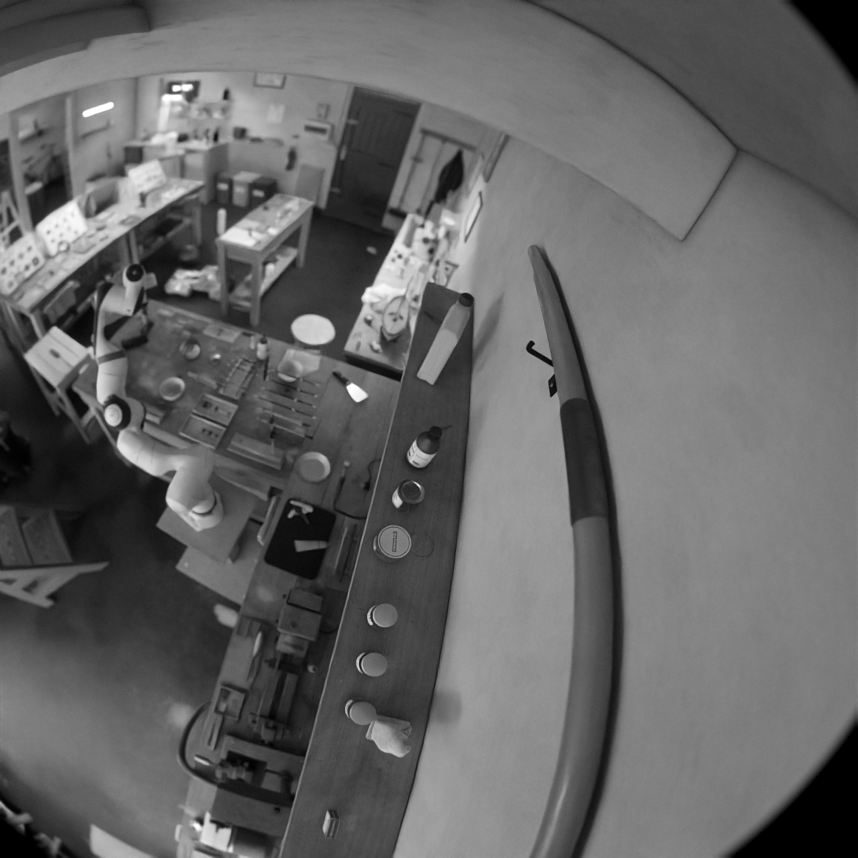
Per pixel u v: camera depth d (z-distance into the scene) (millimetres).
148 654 1357
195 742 1119
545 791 197
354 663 570
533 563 475
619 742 173
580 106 253
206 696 1333
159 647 1411
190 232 3774
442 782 356
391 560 708
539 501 528
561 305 629
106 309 938
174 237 3638
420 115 3497
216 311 3067
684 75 145
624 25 128
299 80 3270
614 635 267
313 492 1435
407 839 295
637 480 334
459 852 196
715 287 266
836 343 107
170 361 1603
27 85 194
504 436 752
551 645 351
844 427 95
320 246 4214
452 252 2593
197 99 3380
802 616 83
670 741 126
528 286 874
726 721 92
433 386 1078
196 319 1817
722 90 115
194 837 381
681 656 177
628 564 298
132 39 208
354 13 217
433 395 1056
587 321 544
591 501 353
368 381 1887
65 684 972
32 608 1147
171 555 1772
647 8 80
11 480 1524
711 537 208
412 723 511
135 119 3583
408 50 249
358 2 206
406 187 4233
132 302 977
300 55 261
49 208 3506
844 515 78
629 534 315
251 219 2755
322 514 1383
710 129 201
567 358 515
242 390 1621
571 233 680
